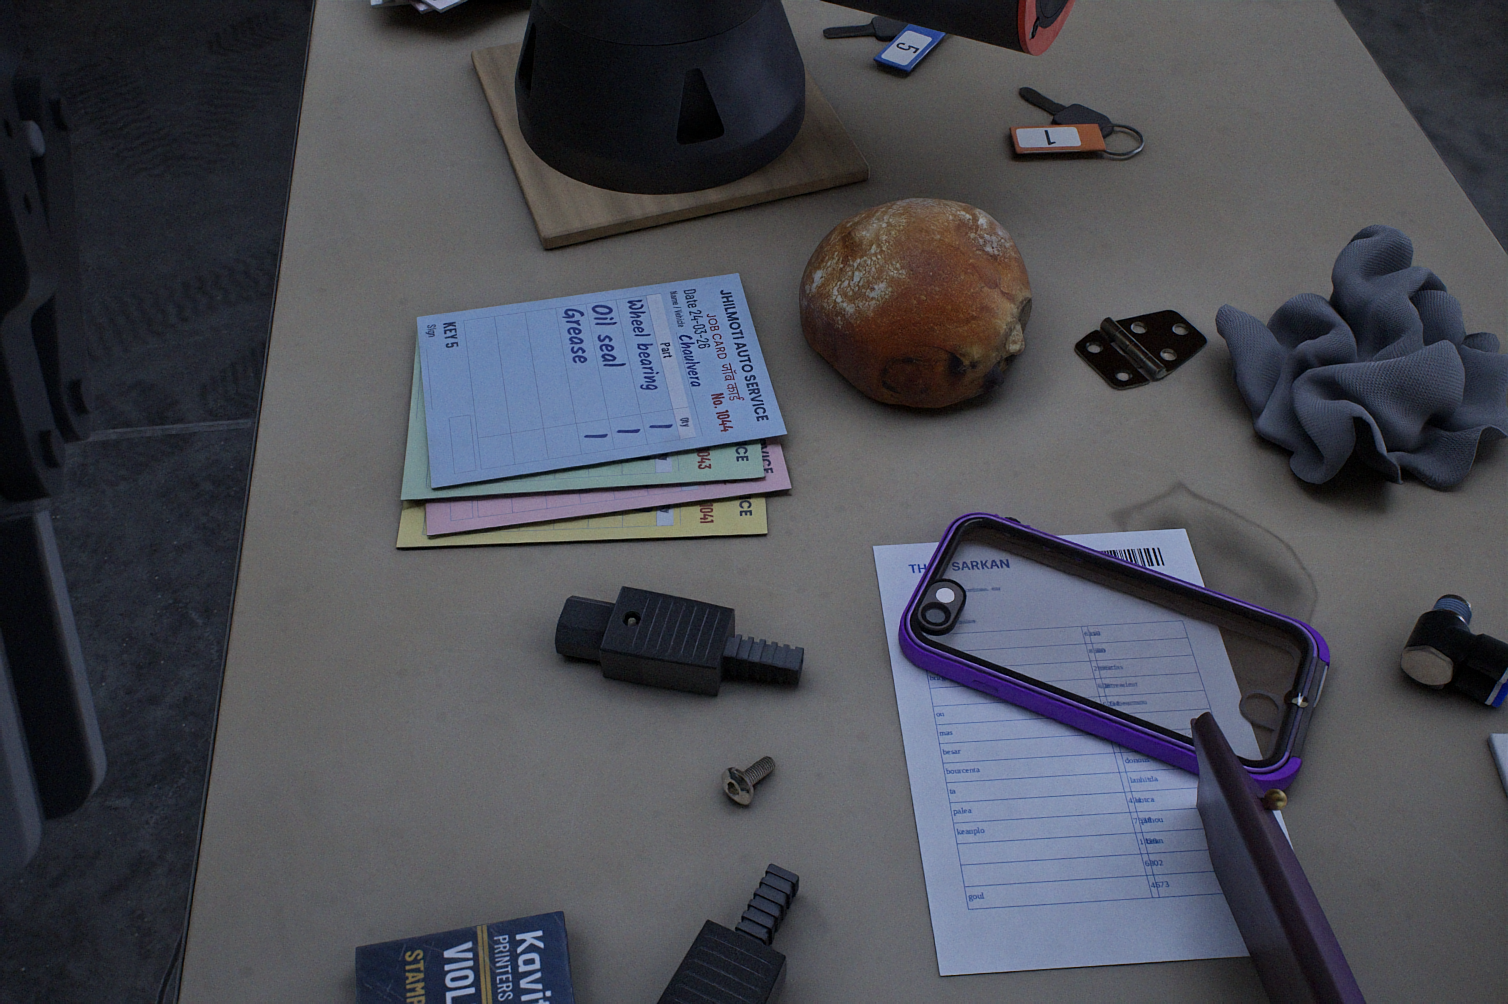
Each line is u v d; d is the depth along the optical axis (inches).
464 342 26.38
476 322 26.69
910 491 24.44
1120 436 25.22
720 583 23.22
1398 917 19.60
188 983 19.09
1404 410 24.06
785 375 26.21
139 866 59.00
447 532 23.70
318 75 32.26
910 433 25.29
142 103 92.52
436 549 23.69
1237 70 32.21
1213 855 19.81
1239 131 30.79
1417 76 93.74
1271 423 24.85
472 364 26.04
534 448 24.69
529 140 29.81
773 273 27.99
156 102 92.59
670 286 27.28
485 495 24.25
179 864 59.05
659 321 26.72
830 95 31.71
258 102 92.58
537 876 20.02
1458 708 21.68
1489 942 19.37
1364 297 25.00
